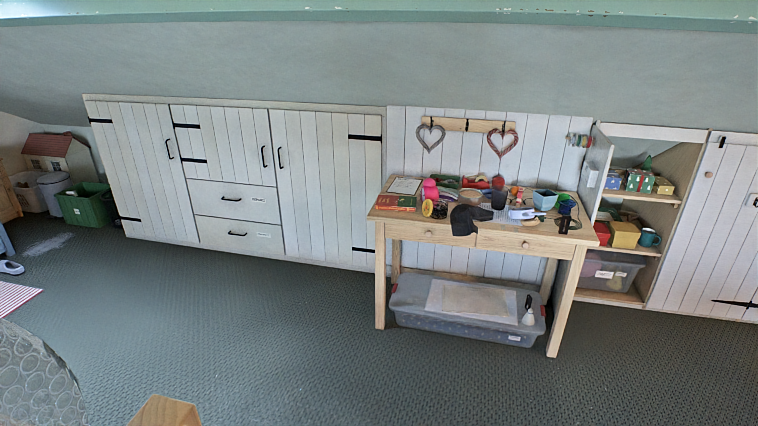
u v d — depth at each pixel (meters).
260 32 1.592
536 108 2.014
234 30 1.599
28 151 3.754
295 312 2.441
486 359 2.115
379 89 2.037
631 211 2.783
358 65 1.789
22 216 3.538
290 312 2.441
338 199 2.581
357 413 1.830
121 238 3.206
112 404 1.849
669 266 2.272
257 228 2.839
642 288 2.480
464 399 1.896
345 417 1.811
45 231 3.300
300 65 1.863
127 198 3.006
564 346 2.192
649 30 1.242
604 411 1.827
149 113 2.622
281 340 2.234
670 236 2.213
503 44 1.455
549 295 2.536
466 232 1.842
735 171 1.971
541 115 2.084
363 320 2.382
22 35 1.854
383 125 2.317
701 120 1.866
